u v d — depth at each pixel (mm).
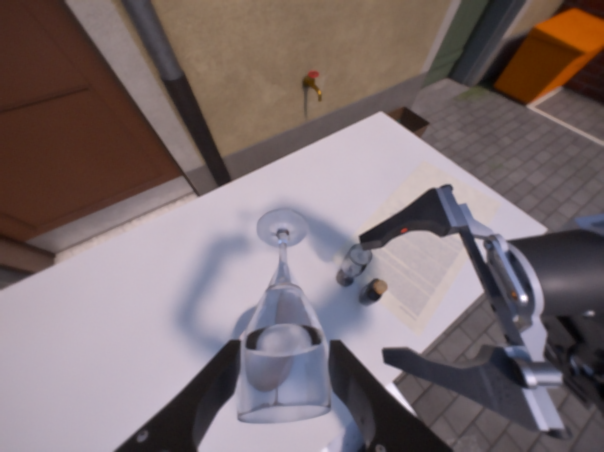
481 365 141
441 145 2002
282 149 1526
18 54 799
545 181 1785
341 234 749
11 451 480
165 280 669
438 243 731
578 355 232
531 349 141
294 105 1315
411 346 580
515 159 1913
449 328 1235
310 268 688
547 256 140
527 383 123
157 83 868
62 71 887
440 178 877
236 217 784
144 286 660
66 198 1253
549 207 1654
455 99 2378
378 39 1302
